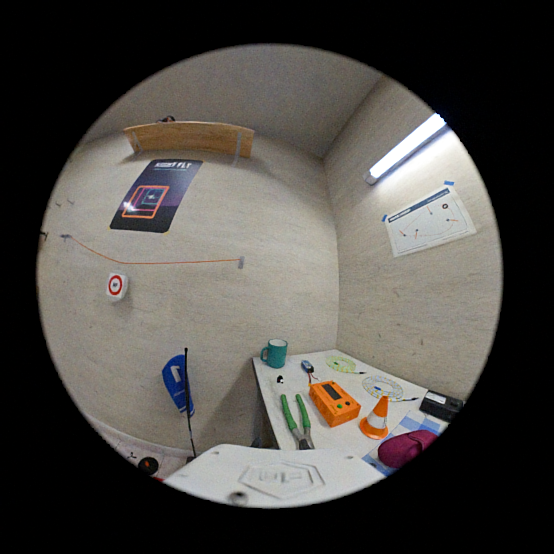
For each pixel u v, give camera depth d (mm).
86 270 273
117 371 256
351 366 358
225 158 597
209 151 576
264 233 571
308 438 111
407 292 296
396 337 299
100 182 315
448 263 170
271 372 342
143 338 339
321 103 434
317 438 114
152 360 332
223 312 457
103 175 322
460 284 132
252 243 544
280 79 299
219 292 467
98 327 264
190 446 255
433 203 195
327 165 831
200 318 427
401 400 139
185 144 491
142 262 388
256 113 575
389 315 347
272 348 386
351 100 341
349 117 477
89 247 288
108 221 341
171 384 276
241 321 471
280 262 567
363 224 514
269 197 623
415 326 246
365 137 411
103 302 295
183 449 235
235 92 392
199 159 545
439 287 193
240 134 476
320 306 588
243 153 607
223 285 476
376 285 425
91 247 294
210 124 398
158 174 455
